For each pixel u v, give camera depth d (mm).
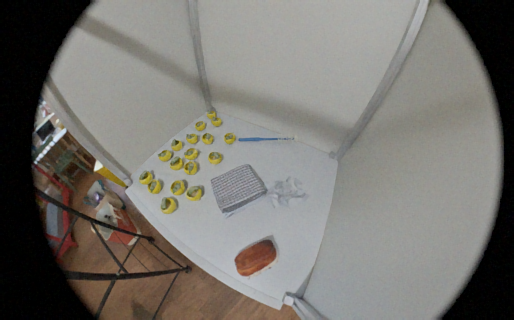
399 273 107
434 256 74
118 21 187
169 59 450
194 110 742
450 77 99
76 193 937
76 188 976
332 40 337
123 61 284
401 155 213
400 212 165
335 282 223
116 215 763
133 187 456
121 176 428
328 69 415
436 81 133
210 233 406
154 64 402
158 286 702
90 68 191
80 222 759
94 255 635
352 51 333
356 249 229
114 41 217
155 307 576
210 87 721
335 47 350
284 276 343
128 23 220
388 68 304
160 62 421
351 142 551
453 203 78
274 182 555
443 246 69
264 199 507
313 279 316
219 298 753
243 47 478
